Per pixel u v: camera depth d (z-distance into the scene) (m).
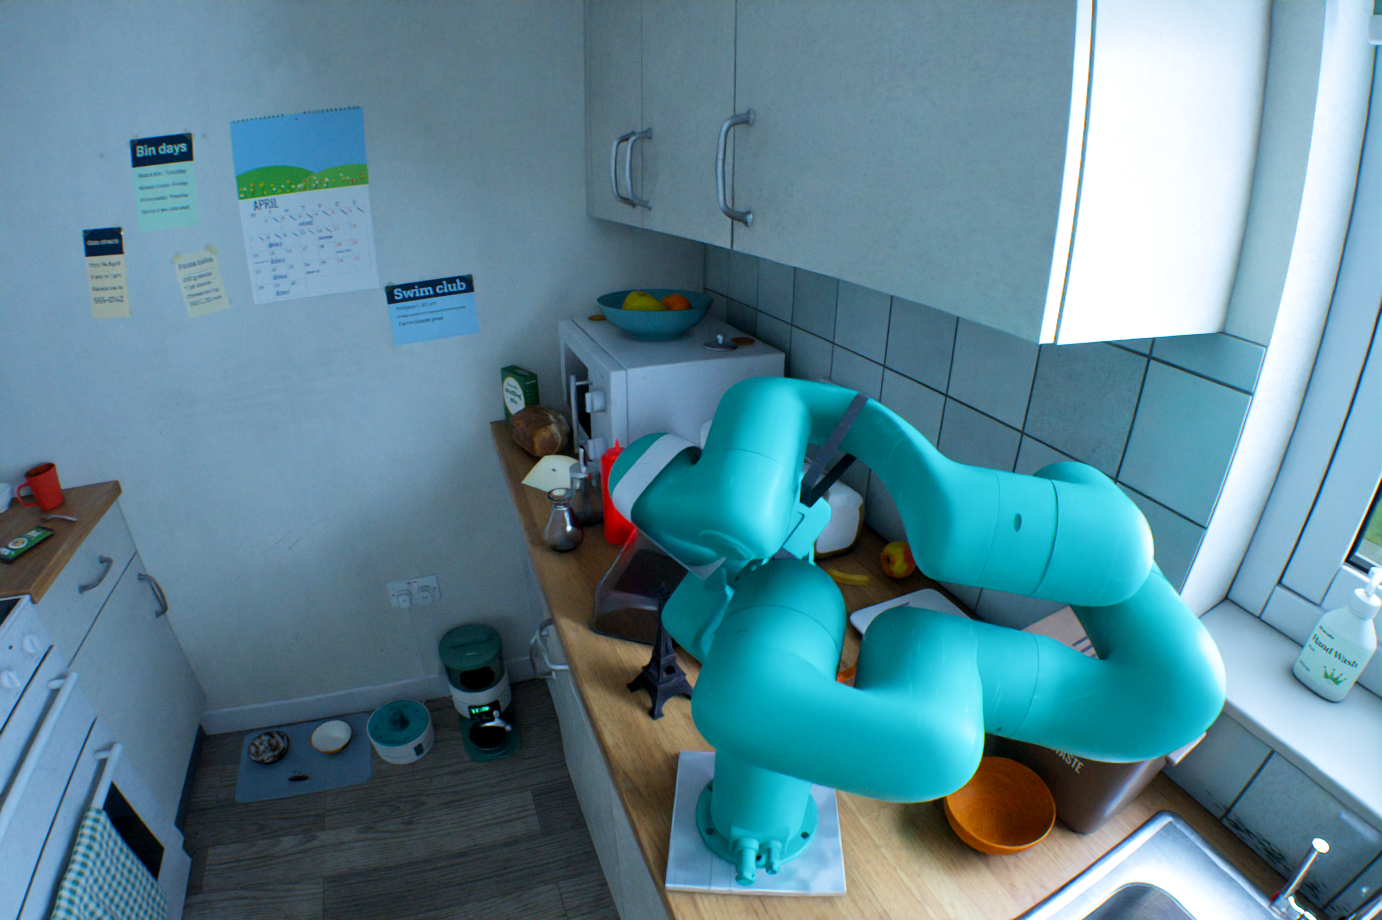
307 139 1.196
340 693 1.762
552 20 1.282
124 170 1.060
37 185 0.983
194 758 1.522
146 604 1.369
